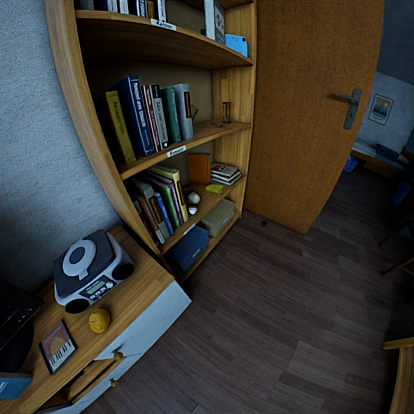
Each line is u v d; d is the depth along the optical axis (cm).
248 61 45.5
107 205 54.5
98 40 14.8
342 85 39.6
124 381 38.5
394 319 40.1
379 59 89.8
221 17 28.8
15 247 24.7
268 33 41.3
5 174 18.6
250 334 60.4
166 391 37.8
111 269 34.2
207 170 81.3
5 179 19.0
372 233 98.9
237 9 31.9
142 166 32.9
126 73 34.8
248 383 40.5
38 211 30.7
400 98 127.0
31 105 18.2
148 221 47.5
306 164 77.3
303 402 27.0
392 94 137.2
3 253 20.8
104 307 32.9
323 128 58.9
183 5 28.6
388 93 143.4
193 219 66.8
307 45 36.4
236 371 46.0
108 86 32.9
